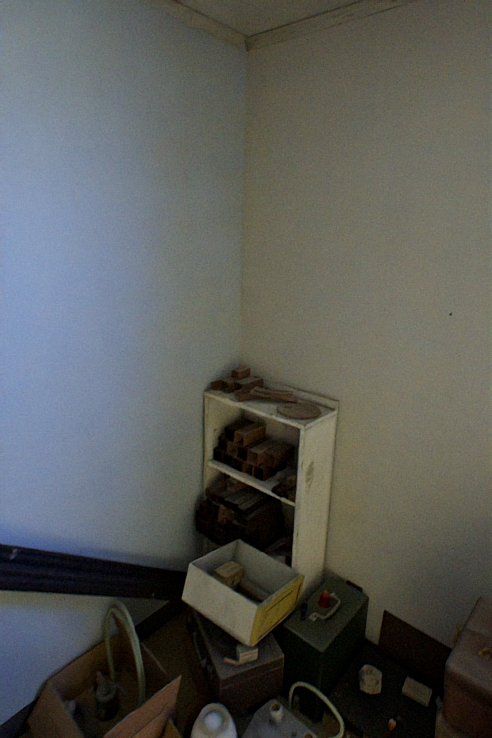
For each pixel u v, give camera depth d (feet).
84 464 5.524
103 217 5.053
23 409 4.833
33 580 4.786
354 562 6.545
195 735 4.988
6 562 4.702
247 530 6.391
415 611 6.060
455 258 4.913
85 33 4.547
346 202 5.586
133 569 6.062
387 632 6.357
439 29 4.634
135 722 5.012
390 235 5.314
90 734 5.469
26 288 4.602
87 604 6.009
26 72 4.235
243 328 7.063
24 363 4.740
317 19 5.332
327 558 6.854
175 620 7.267
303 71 5.636
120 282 5.373
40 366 4.871
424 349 5.309
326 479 6.341
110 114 4.885
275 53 5.835
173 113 5.447
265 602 5.367
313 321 6.212
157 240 5.636
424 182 4.972
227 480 6.800
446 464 5.405
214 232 6.303
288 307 6.437
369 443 6.014
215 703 5.190
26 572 4.721
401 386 5.576
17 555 4.792
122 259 5.331
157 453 6.362
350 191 5.527
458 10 4.506
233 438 6.843
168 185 5.594
